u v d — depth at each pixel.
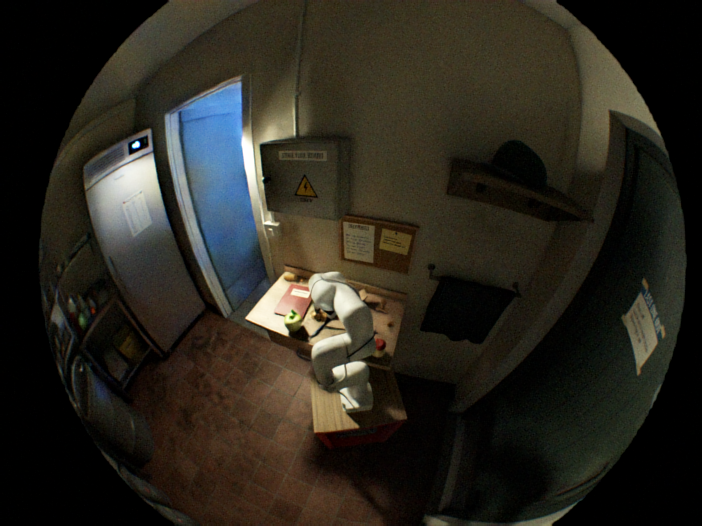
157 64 0.480
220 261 1.780
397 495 0.839
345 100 0.662
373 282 1.107
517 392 0.819
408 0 0.342
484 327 0.934
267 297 1.063
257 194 0.990
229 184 1.686
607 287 0.410
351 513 0.712
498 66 0.426
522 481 0.359
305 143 0.674
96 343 0.794
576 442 0.245
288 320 0.869
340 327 0.946
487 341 1.114
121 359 0.945
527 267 0.801
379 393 0.851
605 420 0.168
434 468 0.994
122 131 0.816
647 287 0.183
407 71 0.546
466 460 0.932
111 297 0.888
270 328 0.909
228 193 1.705
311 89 0.660
